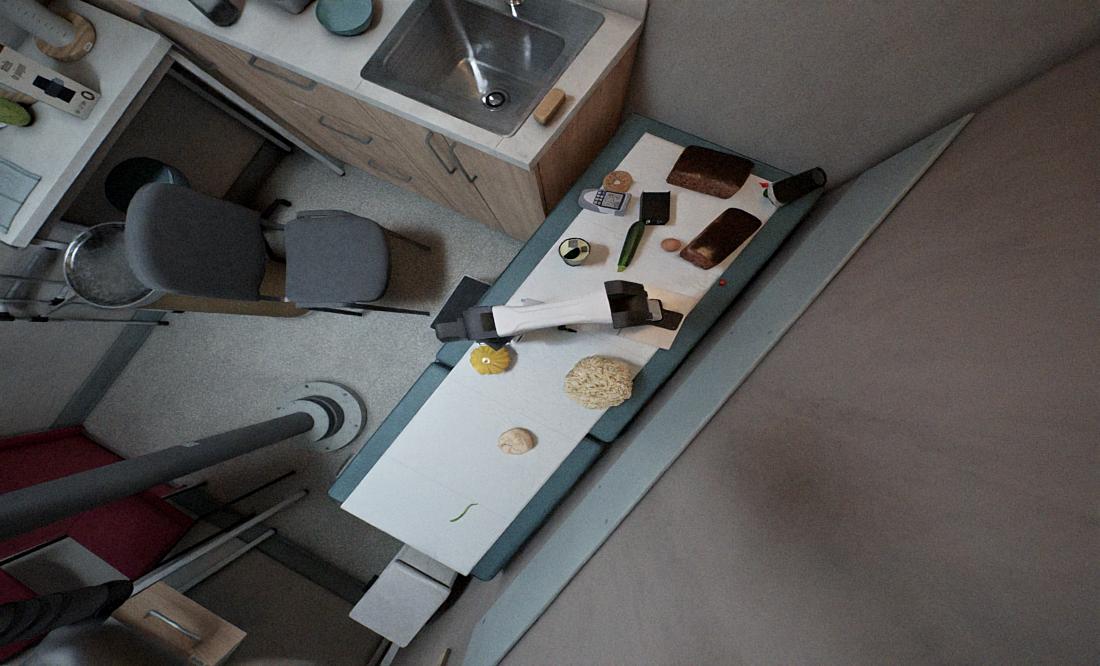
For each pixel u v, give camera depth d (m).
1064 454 0.201
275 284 1.387
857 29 0.518
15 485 1.411
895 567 0.230
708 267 0.789
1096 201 0.287
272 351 1.678
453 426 0.871
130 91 0.920
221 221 1.005
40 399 1.555
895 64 0.540
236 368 1.694
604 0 0.638
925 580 0.213
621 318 0.390
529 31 0.682
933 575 0.212
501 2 0.668
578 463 0.843
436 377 0.879
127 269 1.017
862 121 0.651
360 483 0.892
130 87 0.916
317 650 1.298
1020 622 0.173
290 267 1.180
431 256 1.611
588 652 0.424
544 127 0.659
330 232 1.144
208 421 1.704
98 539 1.199
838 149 0.733
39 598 0.636
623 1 0.624
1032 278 0.287
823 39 0.551
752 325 0.666
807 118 0.696
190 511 1.592
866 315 0.427
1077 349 0.229
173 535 1.175
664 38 0.668
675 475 0.540
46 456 1.579
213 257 0.990
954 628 0.190
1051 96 0.422
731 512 0.387
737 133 0.814
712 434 0.533
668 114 0.854
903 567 0.226
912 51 0.514
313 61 0.705
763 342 0.581
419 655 1.048
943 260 0.384
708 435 0.540
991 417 0.243
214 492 1.695
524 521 0.853
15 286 1.225
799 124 0.717
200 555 1.167
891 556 0.236
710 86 0.725
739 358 0.615
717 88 0.722
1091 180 0.304
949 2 0.447
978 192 0.412
